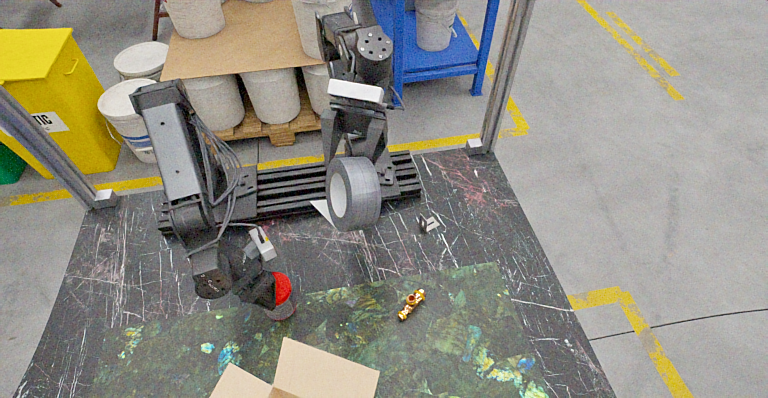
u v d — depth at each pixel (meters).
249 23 2.317
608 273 1.886
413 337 0.935
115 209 1.178
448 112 2.609
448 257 1.064
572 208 2.120
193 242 0.761
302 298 0.998
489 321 0.956
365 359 0.906
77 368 0.905
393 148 2.413
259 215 1.123
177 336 0.945
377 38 0.699
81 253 1.088
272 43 2.186
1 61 1.886
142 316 0.977
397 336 0.937
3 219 2.126
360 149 1.057
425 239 1.100
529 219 2.080
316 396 0.724
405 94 2.730
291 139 2.408
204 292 0.727
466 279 1.023
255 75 2.082
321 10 1.874
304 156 2.381
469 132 2.490
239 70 2.037
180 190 0.727
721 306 1.781
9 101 0.919
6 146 2.247
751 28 3.147
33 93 1.885
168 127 0.739
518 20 0.960
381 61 0.687
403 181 1.177
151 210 1.174
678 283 1.850
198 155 0.950
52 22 3.362
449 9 2.425
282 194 1.164
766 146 2.378
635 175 2.255
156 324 0.963
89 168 2.281
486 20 2.335
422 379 0.879
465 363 0.898
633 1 3.473
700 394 1.567
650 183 2.218
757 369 1.629
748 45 3.014
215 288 0.730
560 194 2.179
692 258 1.928
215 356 0.915
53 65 1.902
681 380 1.595
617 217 2.081
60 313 0.984
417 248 1.082
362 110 0.717
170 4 2.077
